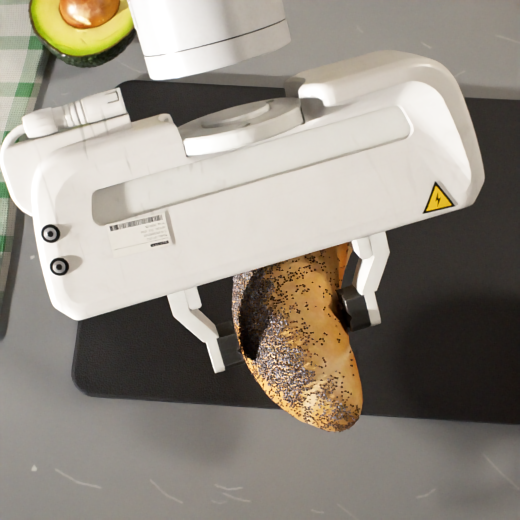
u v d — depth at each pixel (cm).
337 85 42.5
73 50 60.7
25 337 57.4
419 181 45.2
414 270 58.2
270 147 44.1
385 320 57.1
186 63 41.4
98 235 43.7
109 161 42.9
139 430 55.3
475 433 55.0
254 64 63.8
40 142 43.6
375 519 53.4
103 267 44.1
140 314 57.4
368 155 44.6
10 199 60.4
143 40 42.6
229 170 44.1
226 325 48.1
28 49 64.3
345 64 45.8
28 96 63.0
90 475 54.4
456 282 57.9
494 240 58.8
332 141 44.4
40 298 58.2
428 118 44.4
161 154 43.1
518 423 54.8
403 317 57.1
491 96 62.8
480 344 56.5
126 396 55.6
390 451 54.7
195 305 46.0
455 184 45.5
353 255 58.6
